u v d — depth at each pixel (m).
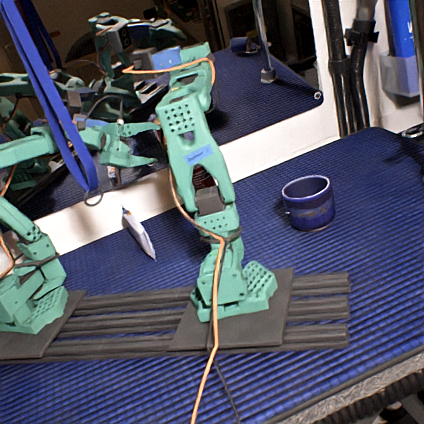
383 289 0.618
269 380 0.547
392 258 0.662
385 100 1.110
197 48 0.779
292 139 1.081
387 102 1.114
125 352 0.646
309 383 0.525
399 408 1.476
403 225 0.722
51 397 0.628
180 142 0.599
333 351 0.555
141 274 0.824
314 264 0.705
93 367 0.654
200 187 0.912
